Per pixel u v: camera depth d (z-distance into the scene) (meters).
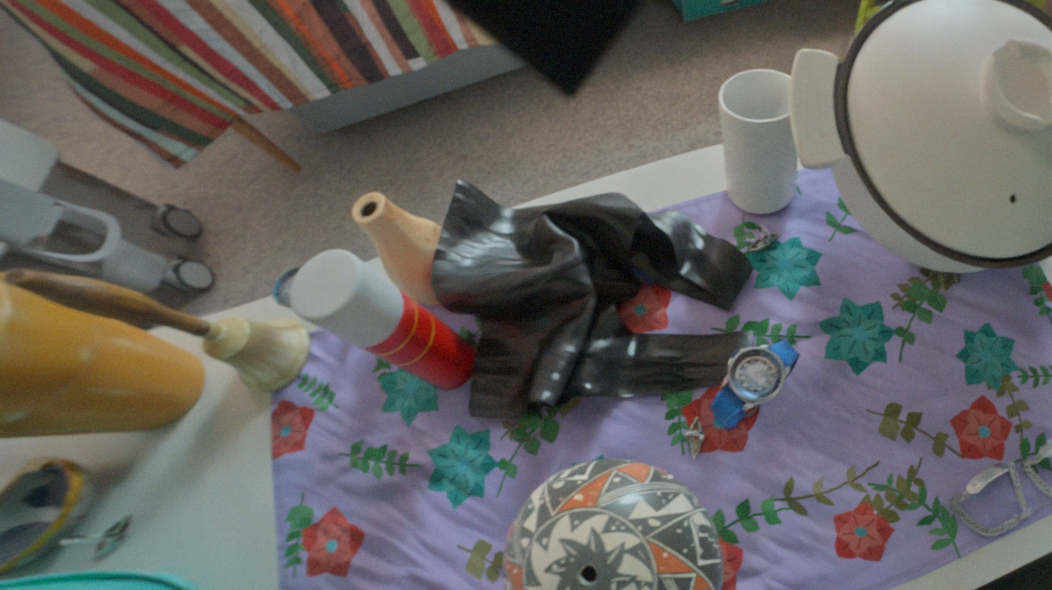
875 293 0.471
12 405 0.336
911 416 0.435
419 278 0.422
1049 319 0.463
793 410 0.437
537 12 0.092
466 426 0.434
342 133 1.269
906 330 0.459
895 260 0.482
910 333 0.459
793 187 0.480
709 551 0.313
